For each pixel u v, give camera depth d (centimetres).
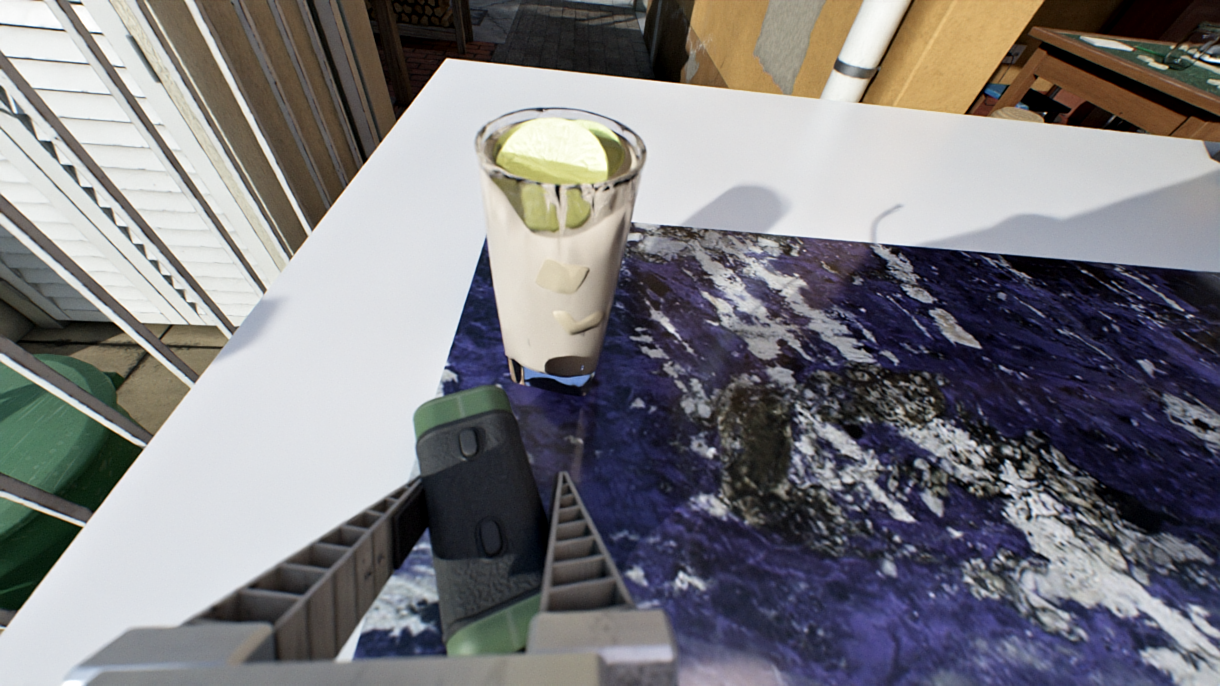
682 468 23.9
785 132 56.6
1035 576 21.8
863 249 40.0
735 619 19.3
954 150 58.1
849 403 28.0
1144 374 32.5
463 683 6.1
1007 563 22.1
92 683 6.1
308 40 107.8
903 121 63.5
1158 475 26.6
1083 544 23.2
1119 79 149.8
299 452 22.5
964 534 22.9
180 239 102.1
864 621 19.8
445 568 13.6
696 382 27.9
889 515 23.2
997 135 63.4
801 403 27.6
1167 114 137.4
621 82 63.0
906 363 30.9
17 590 60.4
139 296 115.3
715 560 20.9
